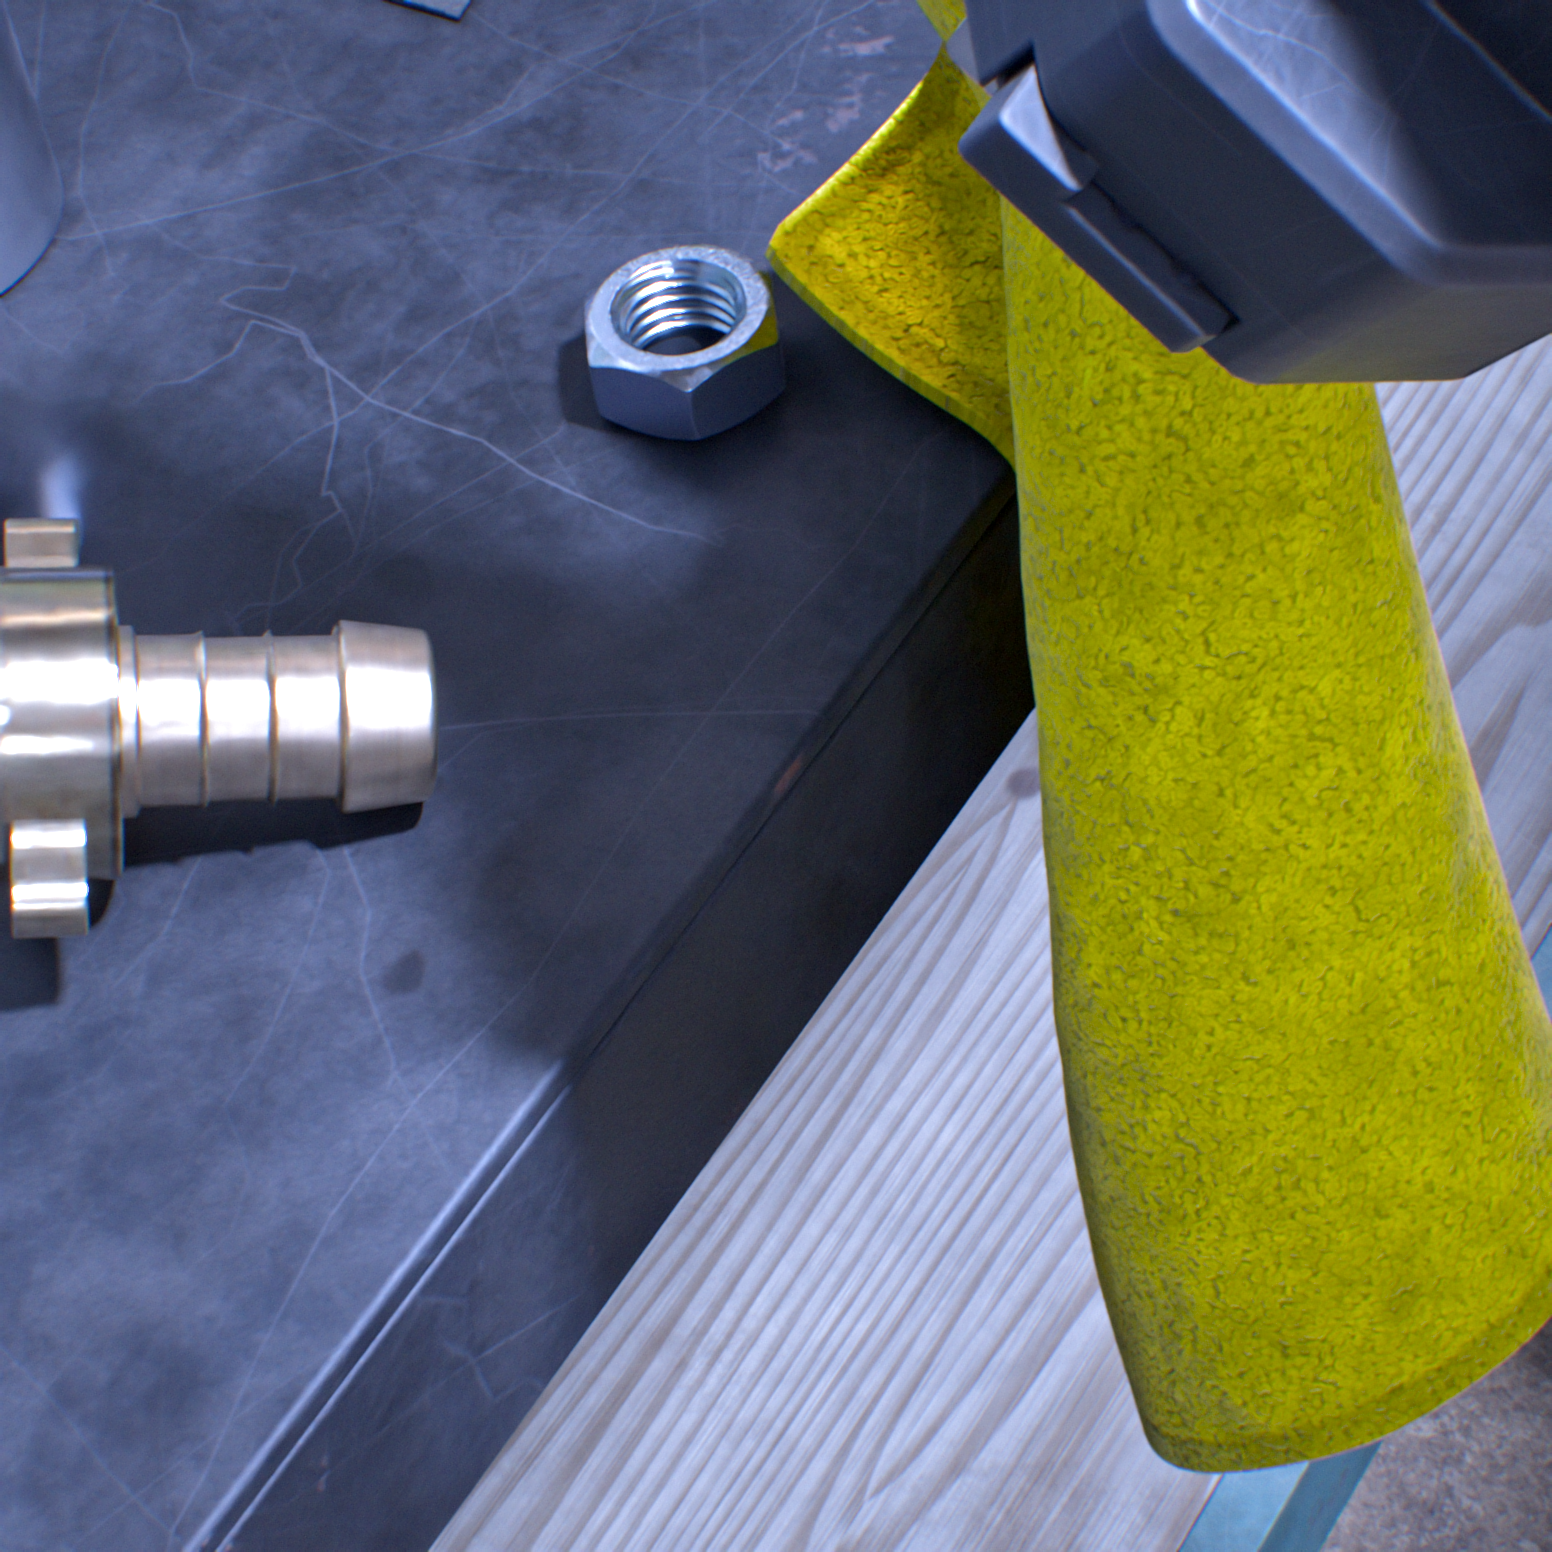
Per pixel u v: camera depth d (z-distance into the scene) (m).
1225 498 0.381
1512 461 1.369
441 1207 0.376
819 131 0.469
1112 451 0.381
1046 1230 1.187
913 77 0.474
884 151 0.445
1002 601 0.440
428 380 0.449
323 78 0.485
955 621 0.430
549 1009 0.389
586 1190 0.399
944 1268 1.182
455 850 0.404
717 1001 0.411
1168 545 0.384
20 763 0.381
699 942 0.402
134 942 0.400
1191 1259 0.433
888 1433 1.148
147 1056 0.391
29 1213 0.380
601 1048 0.391
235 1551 0.361
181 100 0.485
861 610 0.419
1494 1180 0.429
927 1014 1.243
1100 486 0.384
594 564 0.428
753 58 0.479
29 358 0.458
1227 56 0.264
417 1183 0.378
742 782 0.406
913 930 1.265
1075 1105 0.436
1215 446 0.379
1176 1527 1.119
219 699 0.392
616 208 0.464
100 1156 0.384
